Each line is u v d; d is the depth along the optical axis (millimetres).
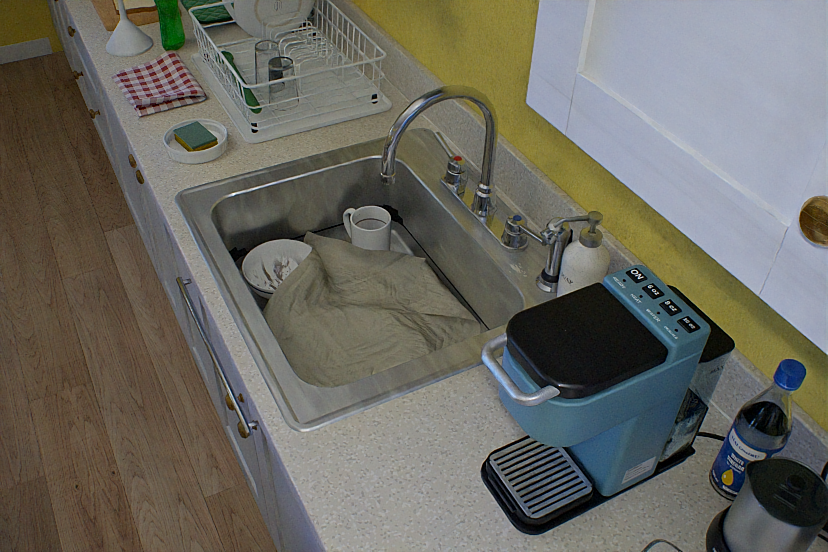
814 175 536
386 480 1056
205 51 1819
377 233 1574
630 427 930
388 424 1124
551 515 988
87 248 2776
